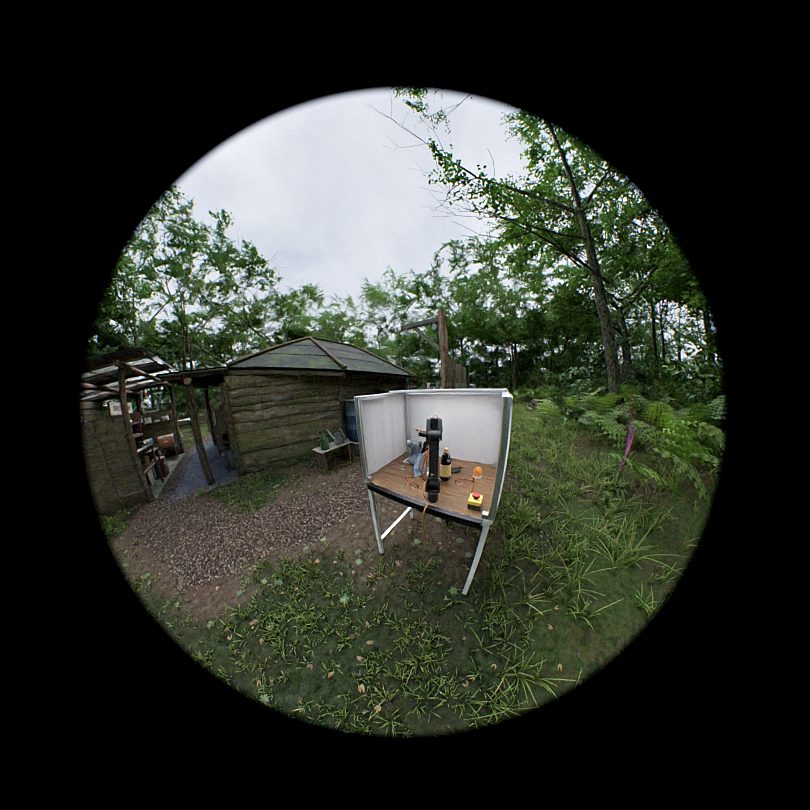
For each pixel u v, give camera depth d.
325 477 2.633
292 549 1.152
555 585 0.612
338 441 3.116
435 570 1.031
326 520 1.630
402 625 0.606
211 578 0.546
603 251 4.321
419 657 0.383
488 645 0.396
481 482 0.945
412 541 1.368
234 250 10.512
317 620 0.576
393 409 1.350
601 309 2.259
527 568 0.846
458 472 1.105
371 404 1.132
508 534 1.256
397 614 0.684
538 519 1.239
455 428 1.290
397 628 0.581
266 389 2.671
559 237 5.849
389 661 0.375
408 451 1.552
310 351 3.788
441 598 0.783
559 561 0.783
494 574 0.826
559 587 0.582
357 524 1.605
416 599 0.793
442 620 0.619
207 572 0.573
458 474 1.078
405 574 1.014
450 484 0.970
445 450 0.984
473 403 1.176
